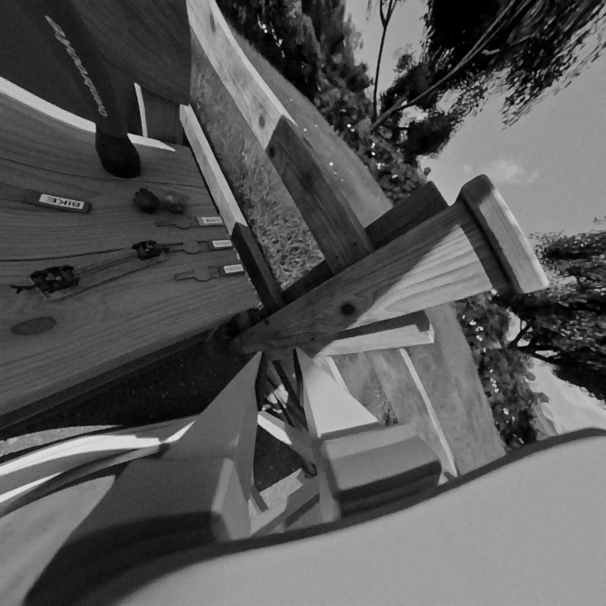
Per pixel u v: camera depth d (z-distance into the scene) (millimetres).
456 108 5845
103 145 155
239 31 4349
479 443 3969
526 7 4132
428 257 162
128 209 187
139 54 159
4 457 420
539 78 4185
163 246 203
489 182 106
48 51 253
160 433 575
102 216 165
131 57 159
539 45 4080
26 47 234
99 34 146
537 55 4176
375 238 272
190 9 353
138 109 1170
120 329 147
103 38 148
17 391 95
